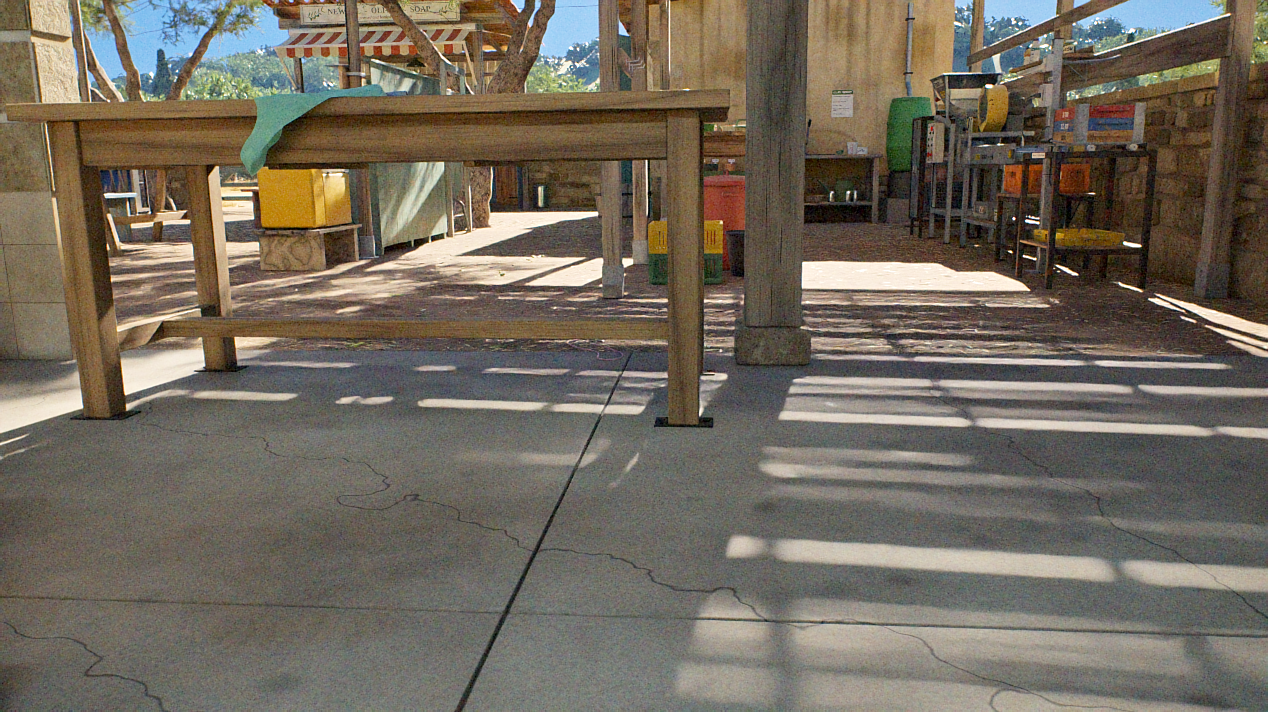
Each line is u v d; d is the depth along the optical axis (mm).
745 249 3021
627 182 11126
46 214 3182
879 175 10914
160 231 9078
